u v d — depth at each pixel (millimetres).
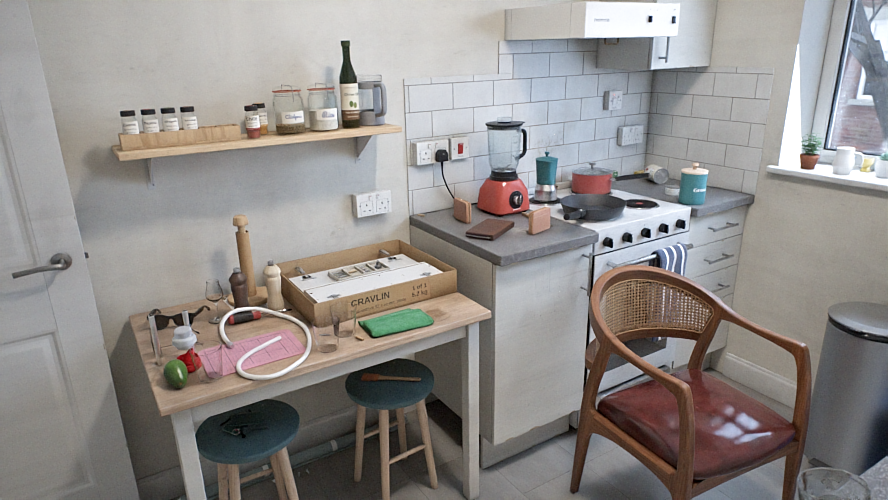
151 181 1918
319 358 1686
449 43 2366
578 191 2723
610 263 2284
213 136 1850
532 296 2148
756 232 2707
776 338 1913
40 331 1768
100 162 1842
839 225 2405
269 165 2118
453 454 2449
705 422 1842
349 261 2328
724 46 2668
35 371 1789
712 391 2001
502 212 2415
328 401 2511
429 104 2385
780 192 2580
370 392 2069
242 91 2005
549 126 2743
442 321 1894
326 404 2510
